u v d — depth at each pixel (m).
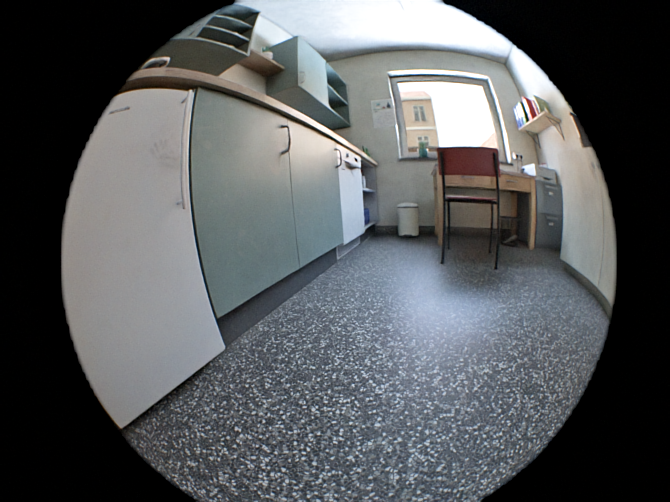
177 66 0.508
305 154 0.986
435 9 0.565
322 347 0.658
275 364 0.579
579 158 0.427
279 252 0.850
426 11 0.697
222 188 0.556
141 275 0.333
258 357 0.609
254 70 1.168
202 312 0.506
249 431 0.337
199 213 0.490
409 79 2.066
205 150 0.471
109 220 0.237
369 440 0.322
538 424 0.176
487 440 0.232
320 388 0.485
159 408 0.316
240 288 0.653
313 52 1.396
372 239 2.375
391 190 2.557
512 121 1.615
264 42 1.127
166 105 0.296
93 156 0.128
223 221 0.575
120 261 0.276
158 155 0.334
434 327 0.694
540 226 1.450
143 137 0.272
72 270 0.121
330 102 2.260
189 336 0.456
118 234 0.267
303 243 1.022
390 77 2.162
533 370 0.356
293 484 0.215
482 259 1.372
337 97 2.122
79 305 0.137
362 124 2.418
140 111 0.224
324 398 0.451
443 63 1.682
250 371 0.542
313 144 1.052
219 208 0.555
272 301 0.911
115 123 0.157
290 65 1.238
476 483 0.127
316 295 1.059
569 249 0.793
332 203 1.322
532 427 0.183
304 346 0.667
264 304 0.860
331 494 0.195
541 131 1.265
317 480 0.229
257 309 0.818
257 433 0.335
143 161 0.296
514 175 1.397
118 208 0.258
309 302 0.987
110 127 0.145
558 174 1.208
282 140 0.802
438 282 1.074
